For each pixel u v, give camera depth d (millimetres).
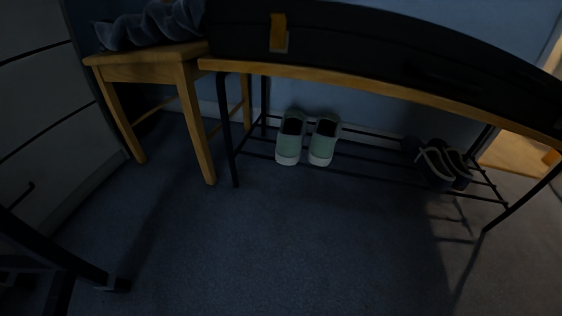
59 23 293
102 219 457
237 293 370
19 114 257
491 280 358
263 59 318
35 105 293
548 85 185
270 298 368
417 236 499
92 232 417
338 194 626
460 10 434
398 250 466
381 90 302
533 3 309
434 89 272
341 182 672
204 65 347
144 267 380
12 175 252
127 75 403
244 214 543
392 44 250
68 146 408
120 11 679
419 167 527
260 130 910
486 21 419
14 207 255
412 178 706
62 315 148
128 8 667
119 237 427
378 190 648
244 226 512
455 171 463
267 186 636
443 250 455
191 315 318
